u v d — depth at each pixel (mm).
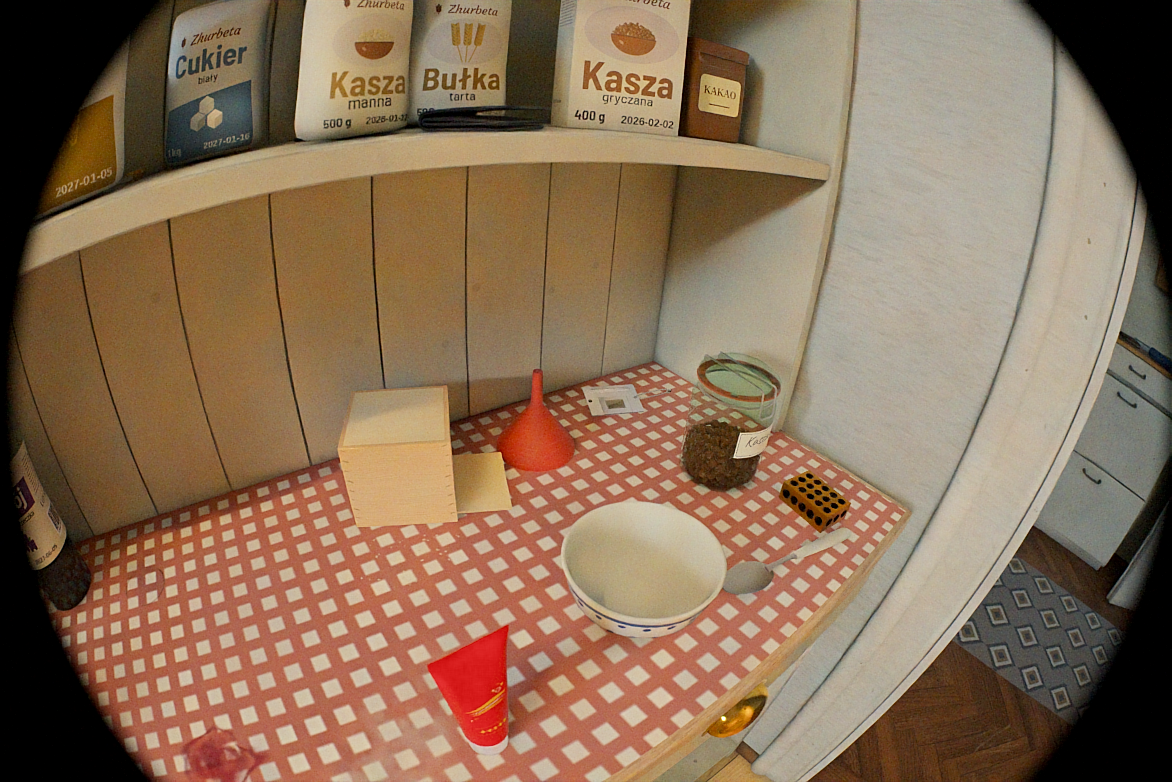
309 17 242
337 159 257
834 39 489
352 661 384
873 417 668
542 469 643
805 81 547
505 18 404
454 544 527
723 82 531
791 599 488
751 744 1039
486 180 588
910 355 600
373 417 526
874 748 1020
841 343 683
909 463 633
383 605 445
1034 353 434
